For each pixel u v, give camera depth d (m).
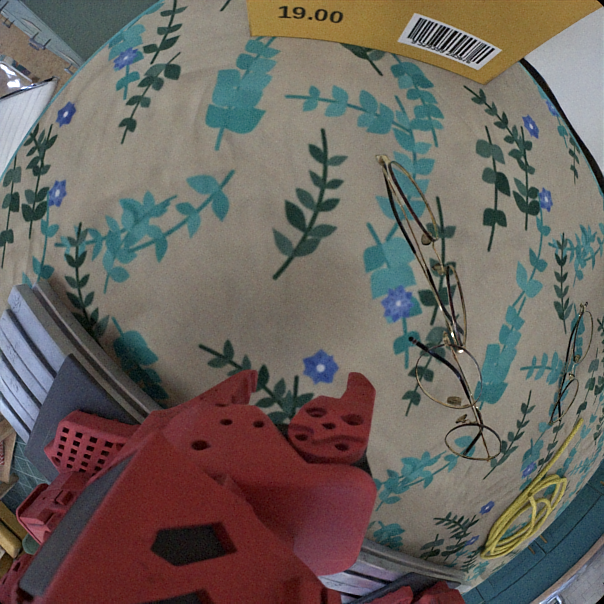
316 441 0.062
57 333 0.149
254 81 0.164
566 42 0.104
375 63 0.166
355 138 0.175
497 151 0.181
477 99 0.174
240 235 0.179
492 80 0.171
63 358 0.142
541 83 0.238
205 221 0.176
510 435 0.220
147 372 0.187
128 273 0.177
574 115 0.167
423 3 0.101
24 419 0.145
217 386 0.118
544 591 0.414
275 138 0.172
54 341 0.142
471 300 0.196
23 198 0.160
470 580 0.275
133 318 0.181
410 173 0.180
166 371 0.188
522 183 0.186
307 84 0.167
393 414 0.204
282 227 0.180
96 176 0.165
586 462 0.255
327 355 0.194
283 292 0.186
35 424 0.140
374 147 0.176
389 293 0.191
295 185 0.177
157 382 0.189
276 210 0.179
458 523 0.235
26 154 0.154
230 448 0.057
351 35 0.150
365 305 0.191
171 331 0.184
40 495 0.101
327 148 0.175
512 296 0.198
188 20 0.149
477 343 0.201
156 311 0.182
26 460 1.070
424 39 0.138
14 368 0.139
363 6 0.116
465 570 0.263
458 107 0.174
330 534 0.053
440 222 0.186
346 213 0.182
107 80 0.152
